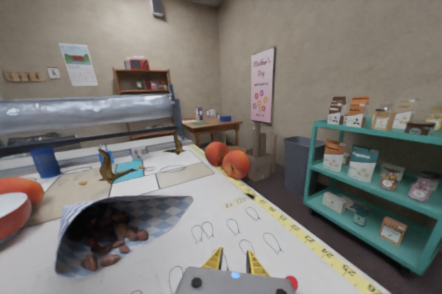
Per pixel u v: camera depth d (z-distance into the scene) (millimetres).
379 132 902
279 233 248
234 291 87
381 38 1181
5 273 209
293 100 1935
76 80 2336
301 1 1632
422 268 856
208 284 90
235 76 2898
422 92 1062
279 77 2051
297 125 1953
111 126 2684
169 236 252
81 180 442
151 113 727
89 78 2397
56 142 574
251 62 2404
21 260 225
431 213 788
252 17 2262
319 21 1522
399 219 1232
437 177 936
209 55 3138
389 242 1060
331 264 200
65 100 621
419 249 1005
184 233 257
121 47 2483
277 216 282
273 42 2030
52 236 263
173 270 203
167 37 2734
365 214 1151
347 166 1344
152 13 2516
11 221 245
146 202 283
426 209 801
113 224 272
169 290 182
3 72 2002
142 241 246
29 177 473
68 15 2143
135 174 462
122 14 2392
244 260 211
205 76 3206
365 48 1270
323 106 1639
